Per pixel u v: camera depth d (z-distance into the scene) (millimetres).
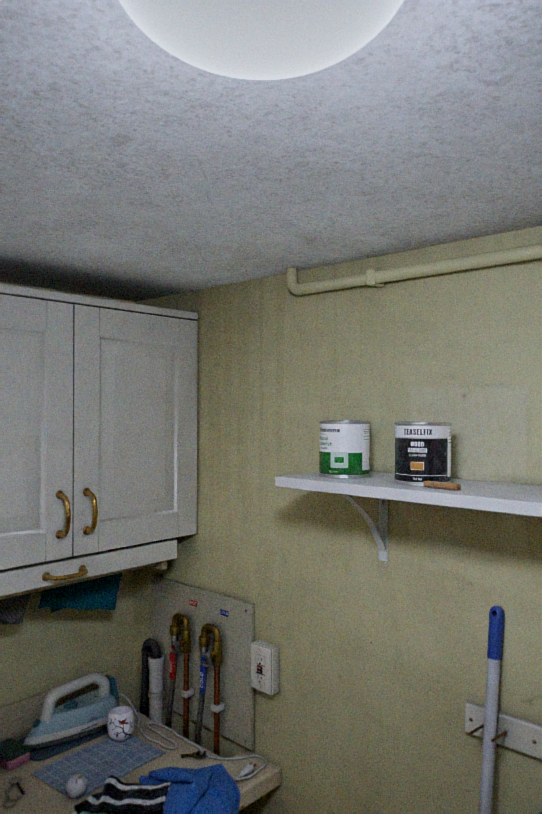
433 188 1000
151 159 888
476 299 1287
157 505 1755
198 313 1863
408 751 1389
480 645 1279
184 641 1823
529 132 797
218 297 1805
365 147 845
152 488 1737
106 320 1627
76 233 1267
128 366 1678
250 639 1694
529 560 1214
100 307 1629
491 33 588
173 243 1340
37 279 1722
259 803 1691
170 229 1236
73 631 1915
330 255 1440
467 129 789
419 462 1179
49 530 1513
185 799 1427
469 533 1295
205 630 1775
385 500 1426
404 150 854
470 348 1295
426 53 621
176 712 1926
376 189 1006
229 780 1566
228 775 1588
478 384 1283
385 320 1432
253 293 1712
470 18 565
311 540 1574
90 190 1016
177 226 1215
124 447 1670
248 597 1721
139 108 737
